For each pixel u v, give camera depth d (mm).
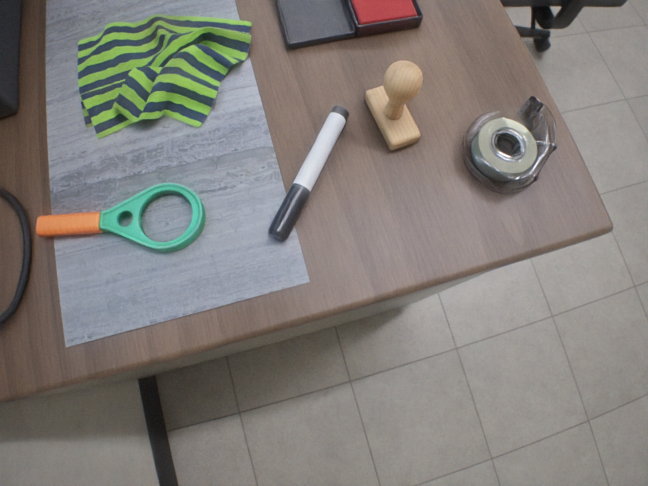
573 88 1256
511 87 377
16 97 362
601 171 1179
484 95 374
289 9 394
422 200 345
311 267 329
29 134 358
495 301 1072
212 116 363
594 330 1054
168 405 994
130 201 328
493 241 336
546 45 1252
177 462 959
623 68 1286
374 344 1041
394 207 343
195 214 327
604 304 1073
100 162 350
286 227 319
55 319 315
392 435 983
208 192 343
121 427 778
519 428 988
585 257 1107
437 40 390
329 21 390
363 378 1018
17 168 349
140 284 322
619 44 1315
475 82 377
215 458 963
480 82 378
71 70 376
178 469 954
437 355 1035
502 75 380
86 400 688
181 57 350
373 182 349
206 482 948
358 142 358
